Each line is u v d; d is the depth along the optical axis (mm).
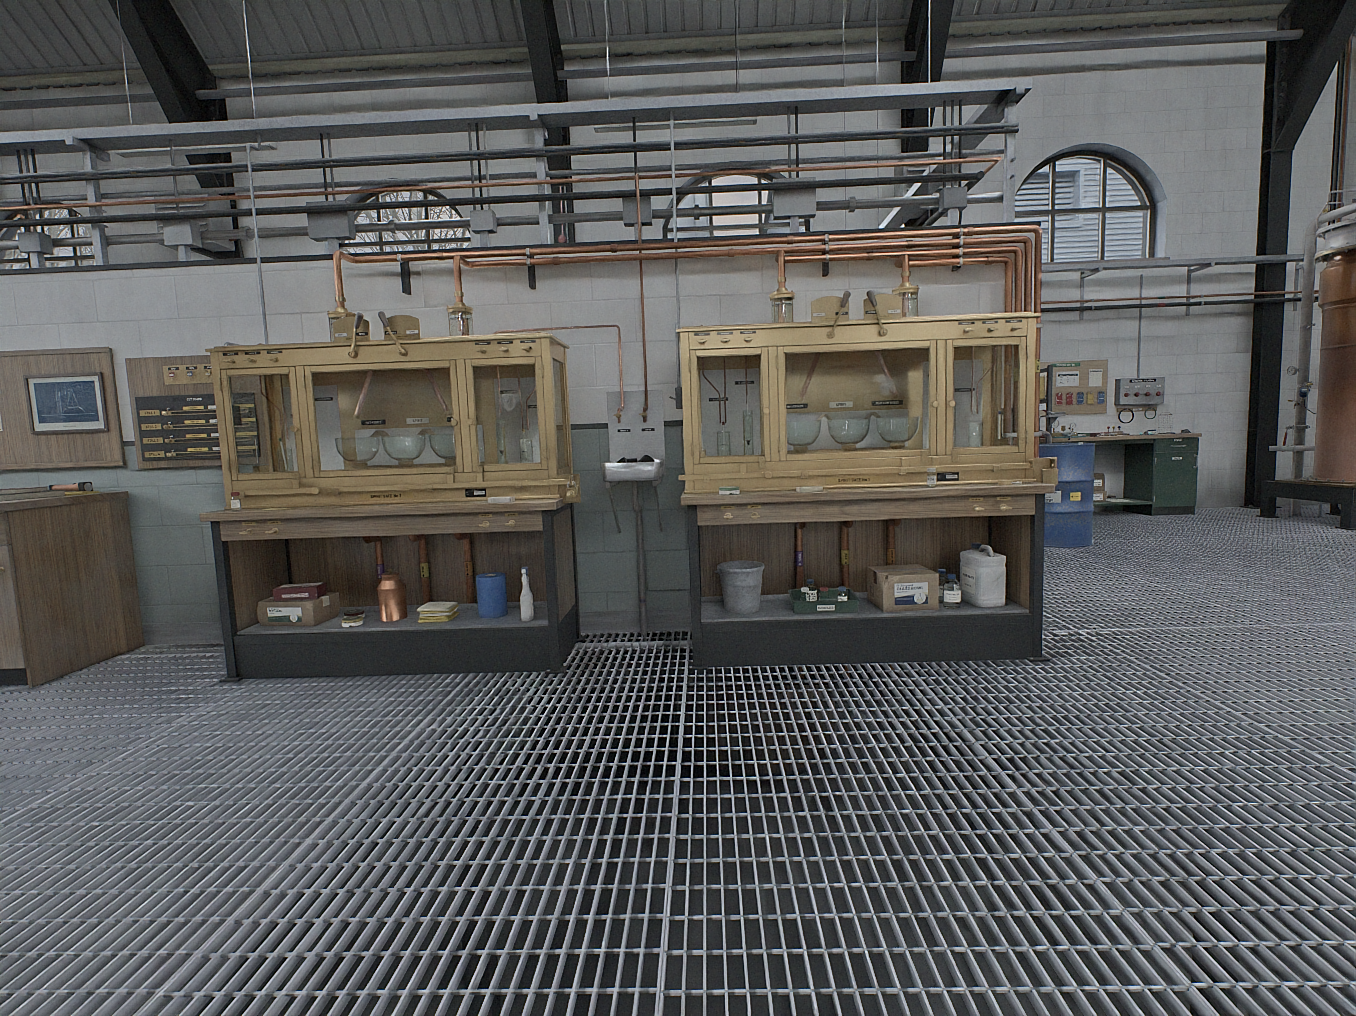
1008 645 3009
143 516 3699
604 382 3549
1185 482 7282
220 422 3125
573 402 3564
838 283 3461
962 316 2988
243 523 3045
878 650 3029
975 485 2973
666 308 3500
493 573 3303
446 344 3057
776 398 3038
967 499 2938
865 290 3460
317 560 3551
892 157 3496
